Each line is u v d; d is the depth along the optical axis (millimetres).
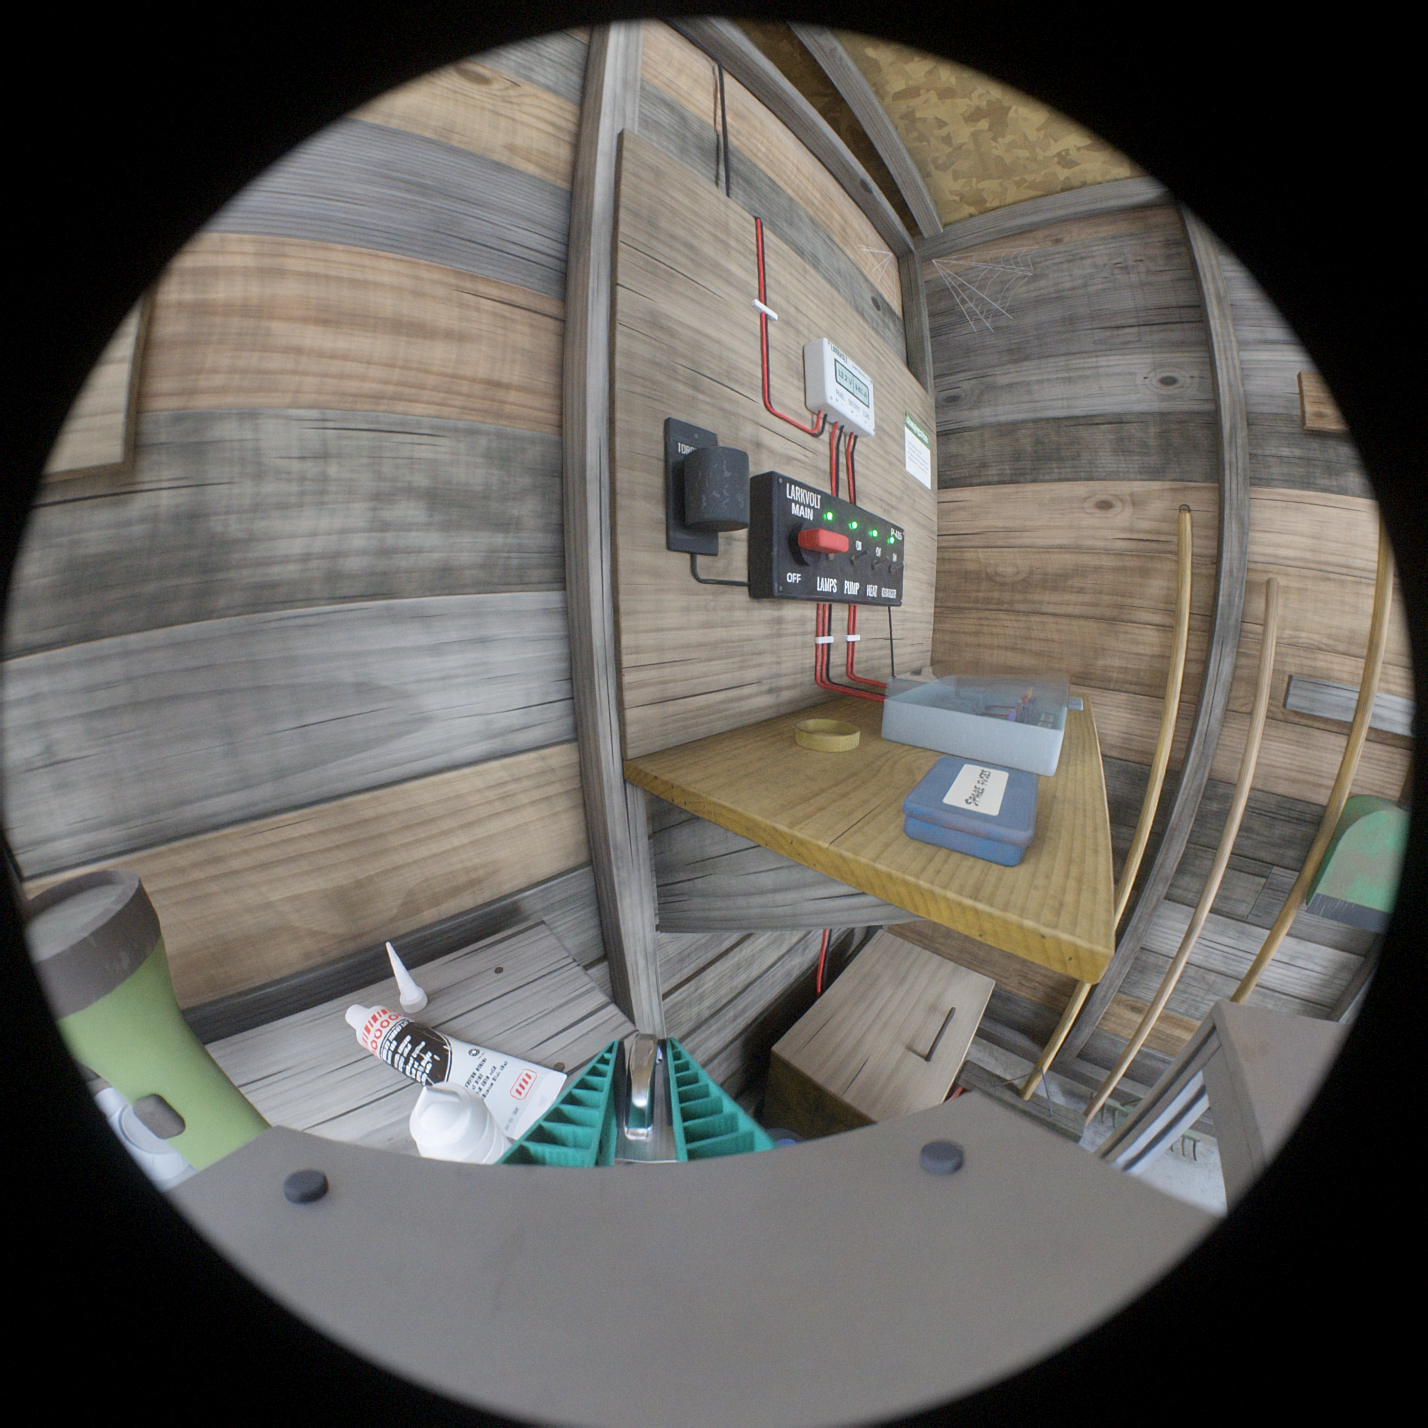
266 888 221
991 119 304
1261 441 348
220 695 189
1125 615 618
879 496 606
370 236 166
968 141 365
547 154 214
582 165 222
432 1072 175
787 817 262
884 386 573
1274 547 385
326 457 204
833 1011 751
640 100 232
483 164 185
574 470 309
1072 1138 534
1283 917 376
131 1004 61
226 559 179
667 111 255
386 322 199
